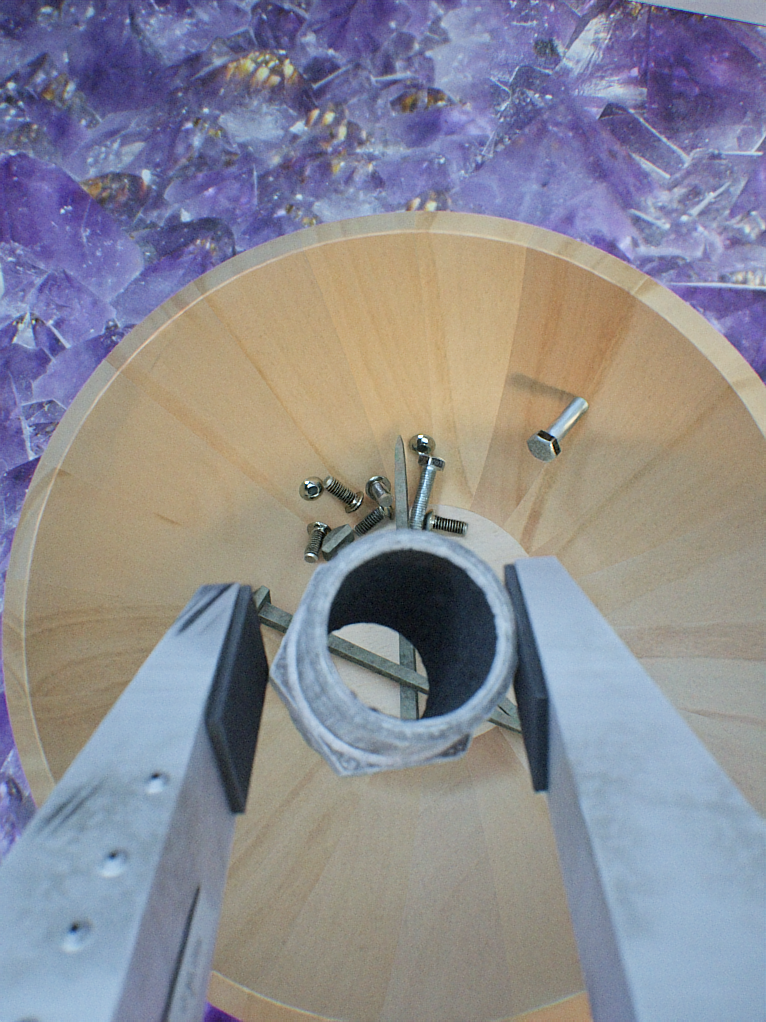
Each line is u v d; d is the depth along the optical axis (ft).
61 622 0.968
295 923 0.955
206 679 0.374
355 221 0.956
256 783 1.163
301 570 1.352
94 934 0.261
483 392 1.225
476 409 1.257
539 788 0.383
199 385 1.080
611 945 0.254
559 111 1.522
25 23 1.717
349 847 1.130
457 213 0.946
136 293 1.549
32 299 1.573
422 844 1.149
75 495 0.974
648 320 0.910
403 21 1.604
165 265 1.554
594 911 0.280
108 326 1.541
